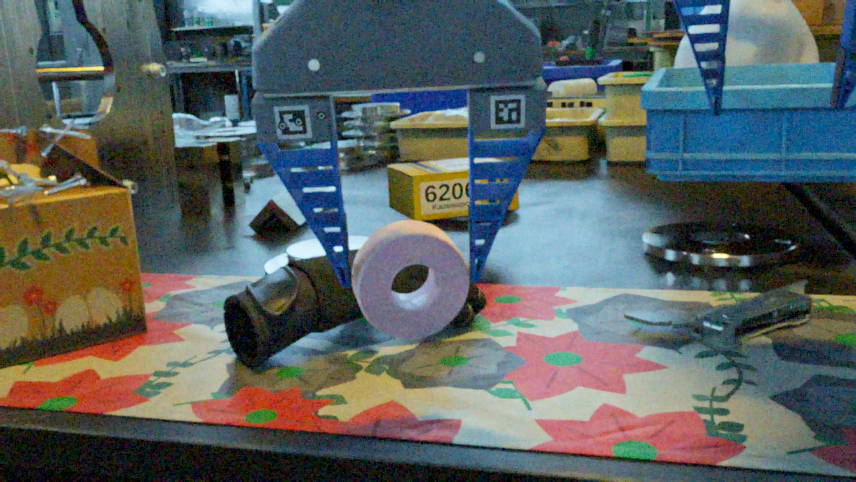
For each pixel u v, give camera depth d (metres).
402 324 0.483
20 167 0.703
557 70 2.443
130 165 1.229
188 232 1.131
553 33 7.543
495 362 0.618
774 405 0.526
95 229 0.675
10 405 0.578
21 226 0.638
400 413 0.538
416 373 0.603
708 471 0.452
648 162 0.882
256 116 0.415
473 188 0.440
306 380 0.599
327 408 0.550
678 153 0.842
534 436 0.499
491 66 0.398
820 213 1.159
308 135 0.420
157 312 0.775
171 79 8.079
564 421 0.517
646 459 0.466
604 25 2.709
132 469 0.531
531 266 0.883
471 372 0.601
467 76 0.401
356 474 0.488
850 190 1.225
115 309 0.696
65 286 0.667
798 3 1.688
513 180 0.447
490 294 0.787
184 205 1.250
